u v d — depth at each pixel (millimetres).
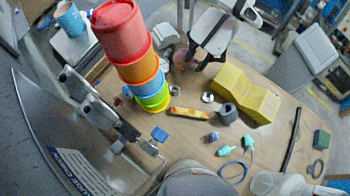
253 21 268
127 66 215
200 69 397
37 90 238
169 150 395
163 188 144
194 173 156
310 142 341
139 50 201
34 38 634
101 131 436
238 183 324
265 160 349
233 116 370
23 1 538
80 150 202
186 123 429
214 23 328
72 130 246
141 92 308
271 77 1304
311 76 781
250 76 485
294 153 338
